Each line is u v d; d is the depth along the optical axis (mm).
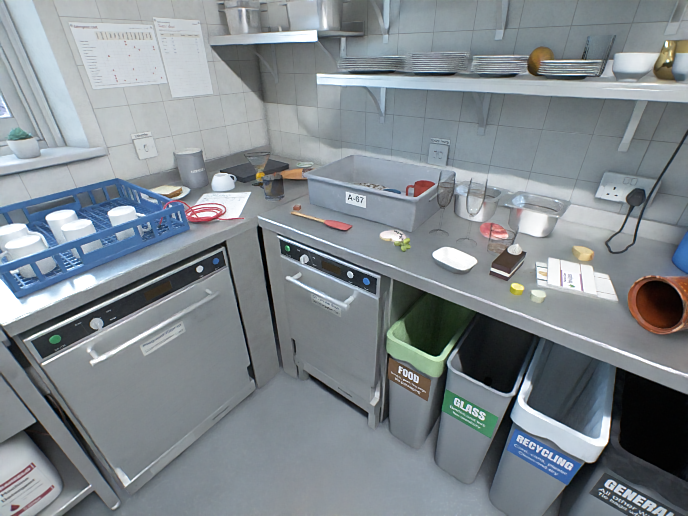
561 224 1222
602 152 1112
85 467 1109
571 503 1091
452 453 1272
